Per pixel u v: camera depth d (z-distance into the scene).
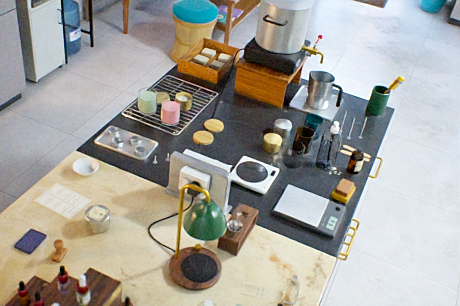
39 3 3.516
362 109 2.323
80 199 1.704
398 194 3.352
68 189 1.732
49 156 3.230
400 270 2.870
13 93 3.477
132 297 1.447
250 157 1.973
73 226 1.615
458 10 5.398
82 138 3.398
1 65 3.291
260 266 1.584
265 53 2.160
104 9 4.843
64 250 1.521
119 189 1.761
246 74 2.229
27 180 3.050
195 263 1.538
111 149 1.907
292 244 1.667
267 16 2.080
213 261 1.551
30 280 1.414
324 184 1.906
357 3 5.680
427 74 4.634
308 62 4.540
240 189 1.832
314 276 1.579
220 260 1.583
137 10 4.909
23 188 2.998
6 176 3.055
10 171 3.090
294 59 2.140
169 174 1.738
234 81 2.372
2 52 3.262
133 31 4.586
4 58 3.295
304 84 2.426
